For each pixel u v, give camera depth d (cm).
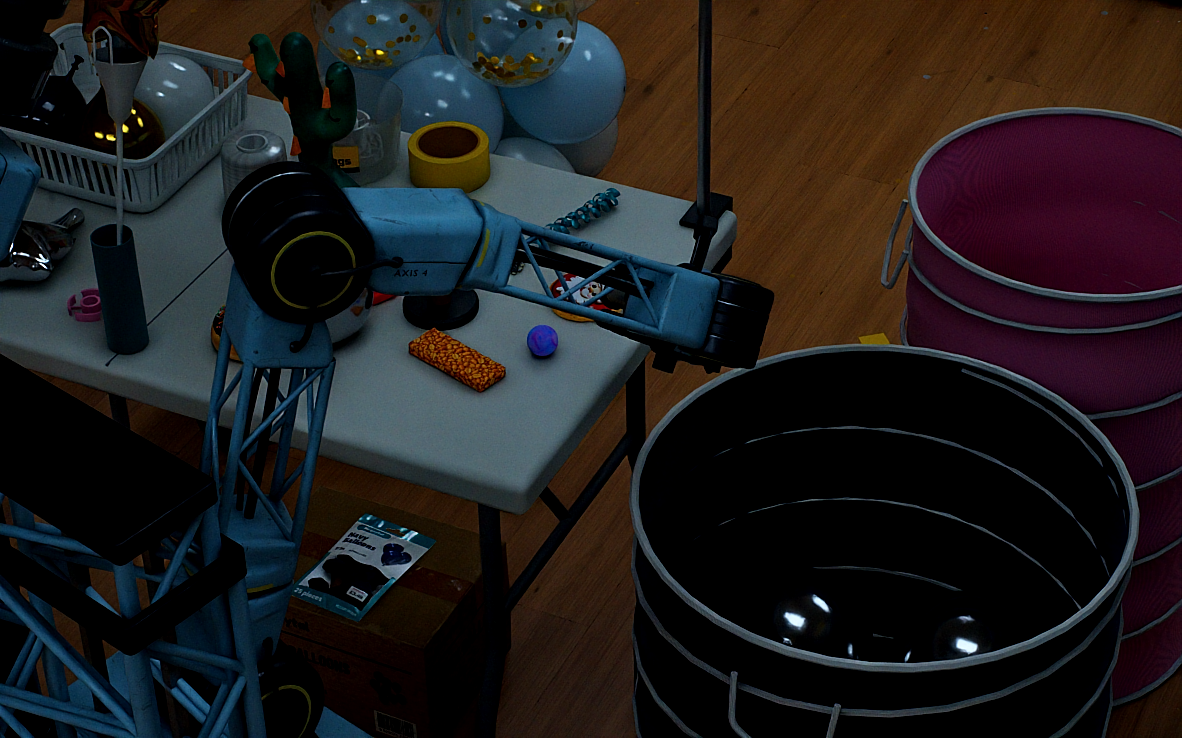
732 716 272.2
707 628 272.6
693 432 304.3
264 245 217.2
